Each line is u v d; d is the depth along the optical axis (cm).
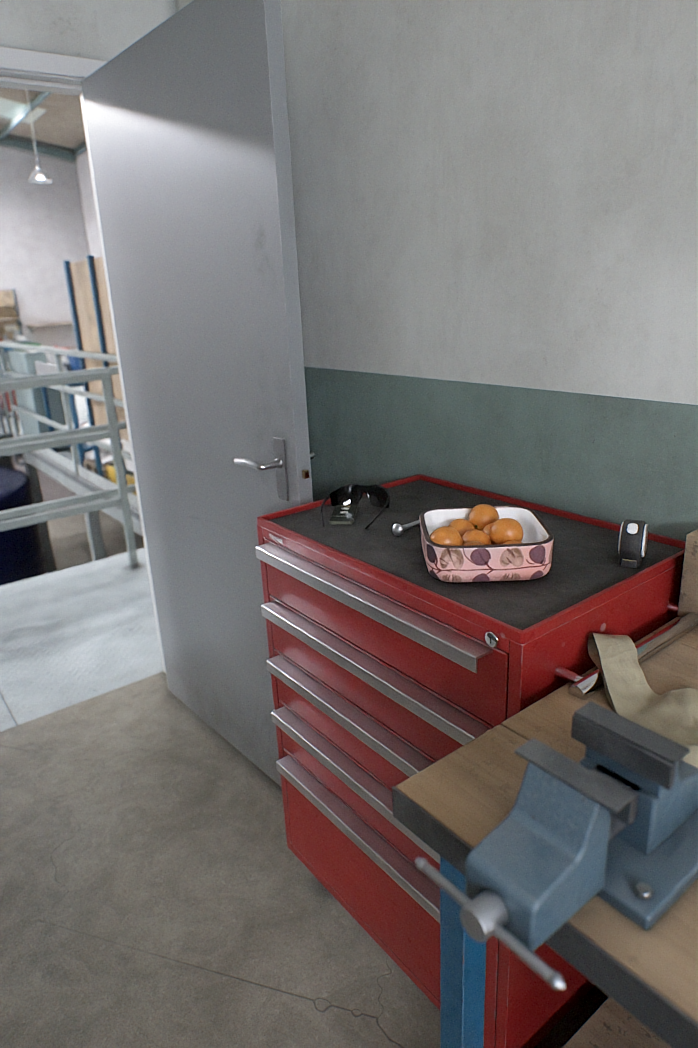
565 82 113.7
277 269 144.9
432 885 117.0
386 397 168.8
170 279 181.2
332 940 154.4
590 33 108.4
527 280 128.7
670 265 106.9
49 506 363.6
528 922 52.1
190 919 161.4
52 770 216.0
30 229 1276.8
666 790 60.7
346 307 173.3
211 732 231.4
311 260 180.4
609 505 125.6
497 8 120.4
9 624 317.6
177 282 178.7
